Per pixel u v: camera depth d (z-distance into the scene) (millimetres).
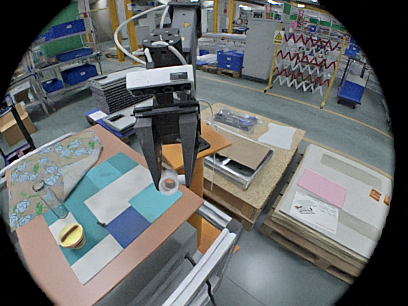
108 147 604
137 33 5821
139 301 486
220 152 1300
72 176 493
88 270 305
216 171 1234
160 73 223
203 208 425
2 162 1838
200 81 3809
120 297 415
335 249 927
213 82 3749
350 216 1006
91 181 480
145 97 2555
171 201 429
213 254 351
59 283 282
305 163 1395
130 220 390
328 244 931
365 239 874
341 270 961
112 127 1949
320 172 1313
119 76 2245
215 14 8135
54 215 394
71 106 2990
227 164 1329
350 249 855
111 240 354
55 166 531
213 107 2096
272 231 1210
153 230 375
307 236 1030
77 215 397
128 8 4308
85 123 2476
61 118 2642
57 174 503
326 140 2086
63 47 3102
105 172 507
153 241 356
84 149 596
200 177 714
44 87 2811
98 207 415
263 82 3779
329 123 2418
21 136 2200
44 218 386
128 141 2018
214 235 1206
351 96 2834
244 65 3742
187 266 648
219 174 1244
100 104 2310
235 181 1149
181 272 631
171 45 232
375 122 2517
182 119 243
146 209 412
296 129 1707
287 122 2417
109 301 406
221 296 933
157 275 471
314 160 1421
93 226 377
